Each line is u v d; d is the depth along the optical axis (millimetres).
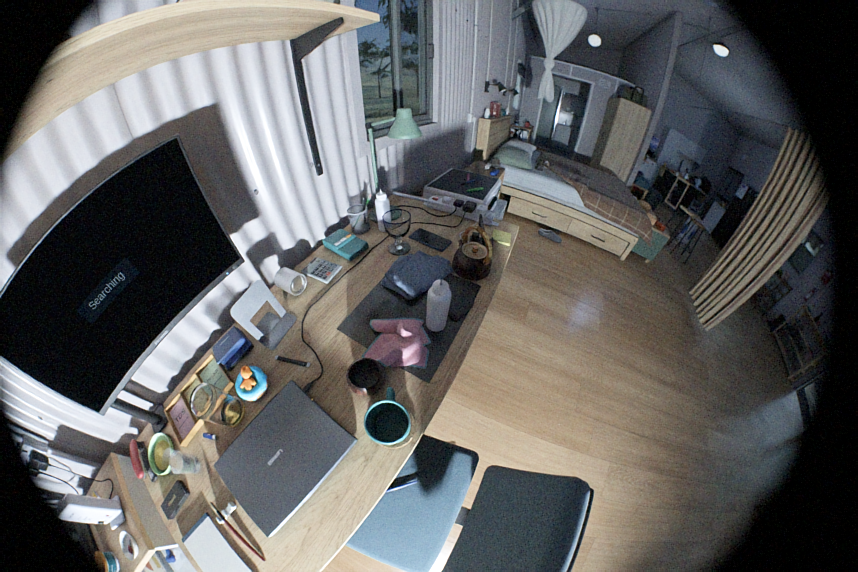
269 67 359
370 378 476
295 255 760
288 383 445
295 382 469
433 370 494
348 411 429
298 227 733
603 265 1767
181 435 312
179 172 232
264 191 552
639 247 1761
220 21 125
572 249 1929
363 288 672
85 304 123
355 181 873
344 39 462
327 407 433
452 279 688
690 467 429
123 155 174
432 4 624
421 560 315
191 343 477
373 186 1010
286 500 265
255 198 540
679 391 824
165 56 123
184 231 282
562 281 1638
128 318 207
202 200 294
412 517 416
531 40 2649
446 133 1389
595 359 1151
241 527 207
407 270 674
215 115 317
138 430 280
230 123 370
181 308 315
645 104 1653
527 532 168
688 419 660
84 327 121
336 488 311
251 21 171
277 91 423
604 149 2599
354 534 371
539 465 788
